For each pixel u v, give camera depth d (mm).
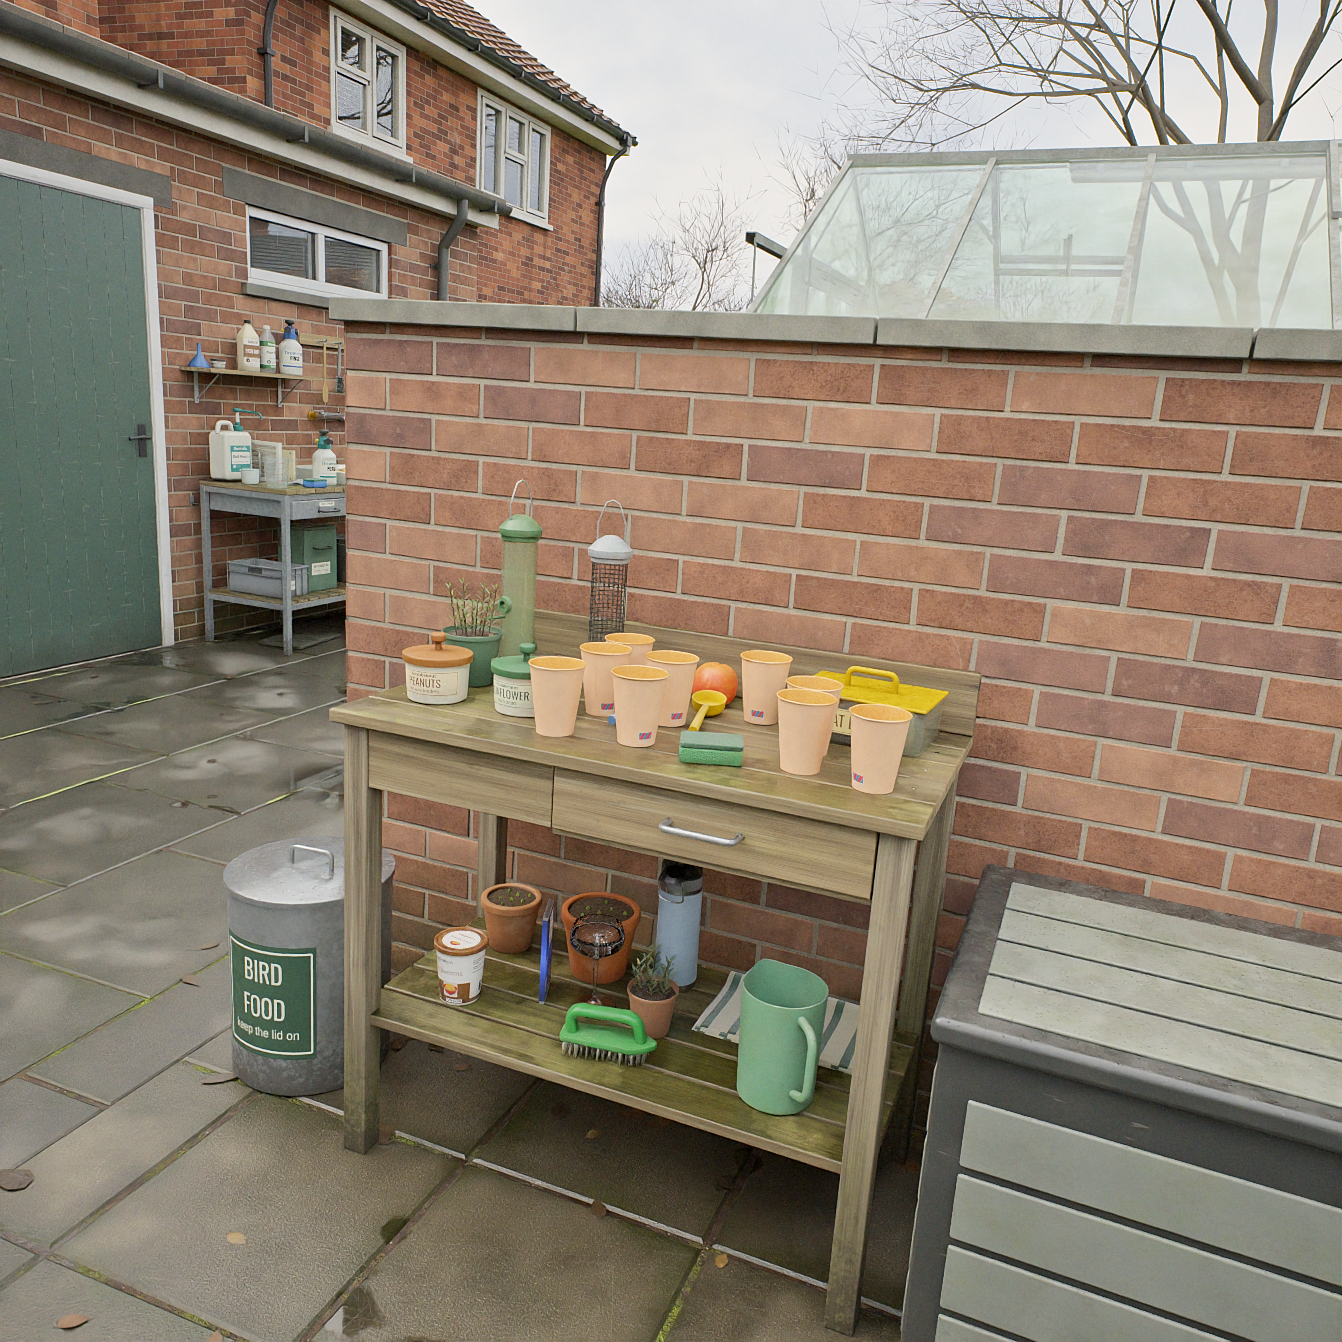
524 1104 2126
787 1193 1934
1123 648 1821
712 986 2074
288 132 5453
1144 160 4469
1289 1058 1352
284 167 5776
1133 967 1553
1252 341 1704
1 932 2641
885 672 1780
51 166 4595
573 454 2131
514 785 1689
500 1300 1667
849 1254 1619
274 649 5580
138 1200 1823
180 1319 1603
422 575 2318
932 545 1908
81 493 4943
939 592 1916
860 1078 1556
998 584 1877
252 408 5805
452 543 2274
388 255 6680
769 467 1988
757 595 2044
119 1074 2139
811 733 1579
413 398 2241
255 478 5413
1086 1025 1391
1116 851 1889
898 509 1915
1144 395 1737
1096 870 1907
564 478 2148
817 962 2145
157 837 3231
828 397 1923
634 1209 1870
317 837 2295
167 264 5187
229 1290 1656
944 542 1899
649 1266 1751
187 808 3460
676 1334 1628
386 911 2153
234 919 2060
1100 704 1852
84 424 4906
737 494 2021
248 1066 2113
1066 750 1888
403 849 2482
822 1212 1895
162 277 5171
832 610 1995
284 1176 1895
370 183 6192
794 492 1979
